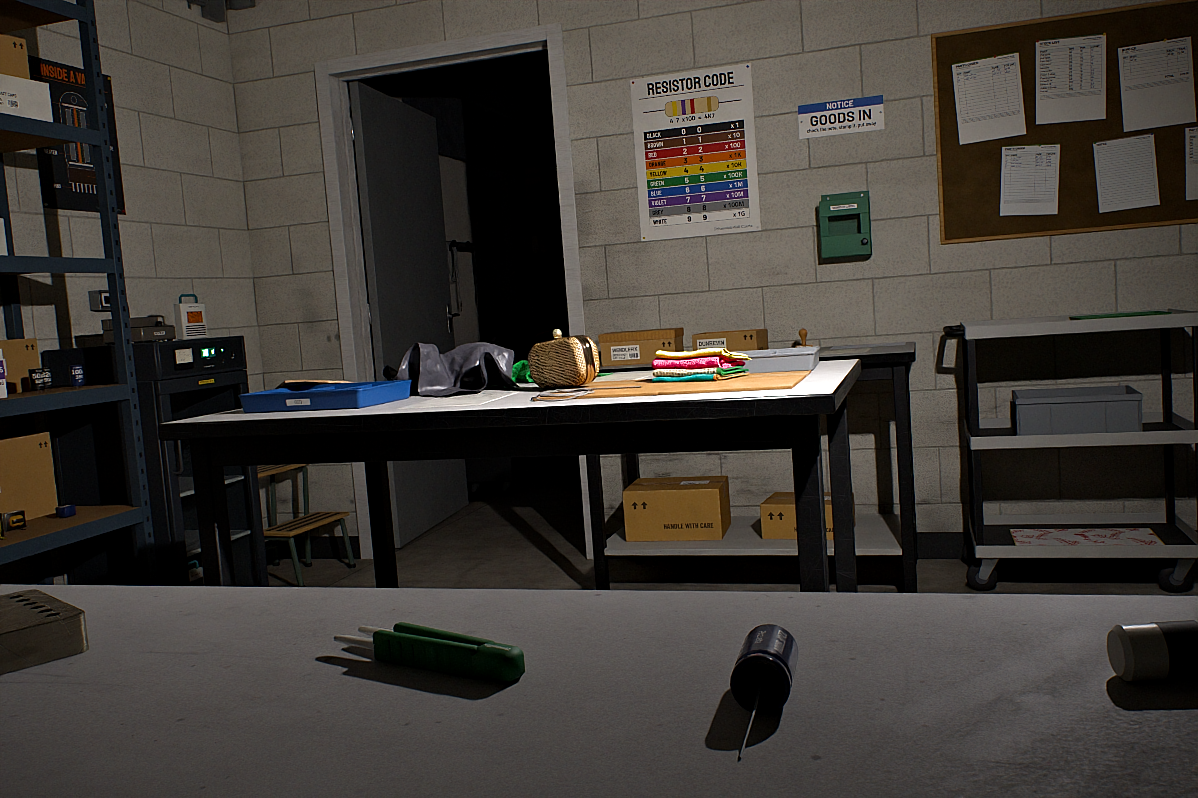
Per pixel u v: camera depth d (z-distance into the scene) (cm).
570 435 164.1
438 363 202.6
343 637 39.8
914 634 37.2
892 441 380.7
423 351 200.4
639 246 401.0
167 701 36.1
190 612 47.6
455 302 648.6
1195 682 31.1
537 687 34.8
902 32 365.8
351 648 40.5
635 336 357.1
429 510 500.2
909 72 366.4
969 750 27.7
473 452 169.3
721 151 388.0
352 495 449.0
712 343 347.8
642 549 352.5
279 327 451.2
